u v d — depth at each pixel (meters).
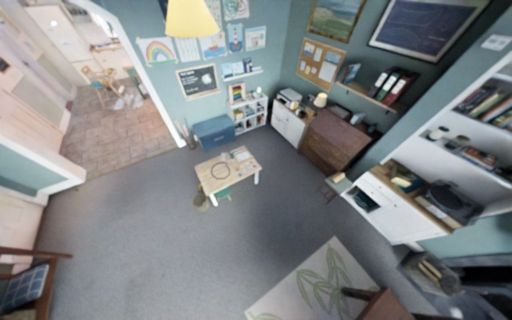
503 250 1.395
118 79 5.348
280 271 1.944
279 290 1.824
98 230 2.227
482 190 1.536
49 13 3.753
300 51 2.712
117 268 1.945
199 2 0.991
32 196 2.346
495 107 1.238
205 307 1.727
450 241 1.711
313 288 1.839
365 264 2.002
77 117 3.936
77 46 4.323
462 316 1.701
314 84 2.715
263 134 3.600
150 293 1.797
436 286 1.662
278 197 2.588
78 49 4.369
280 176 2.858
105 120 3.871
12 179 2.188
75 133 3.549
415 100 1.696
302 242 2.158
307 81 2.841
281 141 3.456
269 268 1.963
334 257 2.044
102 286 1.832
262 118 3.647
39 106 3.203
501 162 1.373
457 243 1.664
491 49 1.064
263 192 2.645
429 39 1.442
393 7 1.555
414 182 1.877
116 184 2.711
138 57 1.992
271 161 3.084
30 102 3.039
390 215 1.992
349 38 1.980
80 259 2.001
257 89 3.232
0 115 2.426
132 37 1.841
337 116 2.324
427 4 1.374
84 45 4.376
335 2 1.962
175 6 0.962
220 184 2.146
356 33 1.912
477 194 1.575
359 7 1.774
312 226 2.296
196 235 2.200
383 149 1.926
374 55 1.846
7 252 1.470
